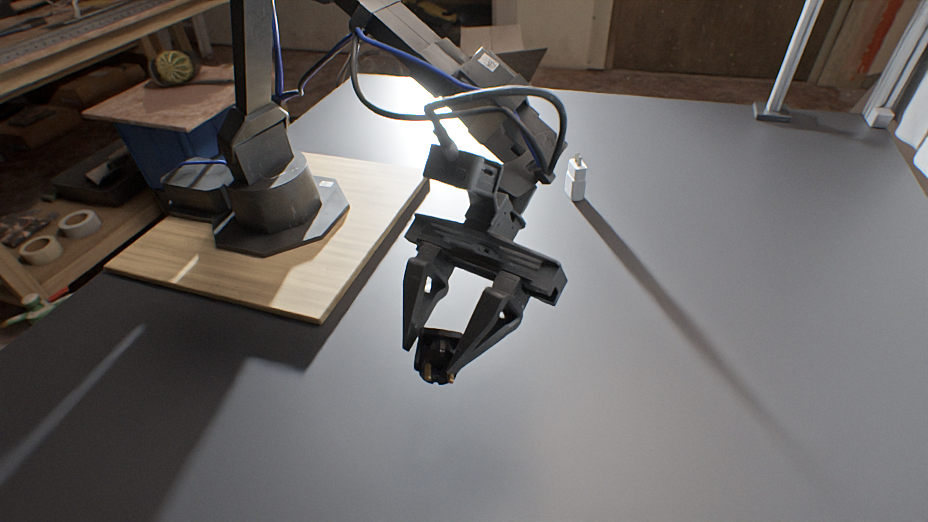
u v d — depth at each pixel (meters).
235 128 0.631
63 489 0.473
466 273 0.667
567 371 0.540
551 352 0.560
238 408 0.529
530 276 0.385
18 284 1.571
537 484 0.450
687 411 0.495
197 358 0.584
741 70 2.996
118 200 1.953
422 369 0.408
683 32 2.966
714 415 0.491
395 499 0.447
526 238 0.716
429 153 0.353
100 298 0.673
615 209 0.755
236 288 0.653
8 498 0.469
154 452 0.496
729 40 2.914
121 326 0.631
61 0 1.963
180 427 0.516
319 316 0.606
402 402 0.523
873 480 0.435
